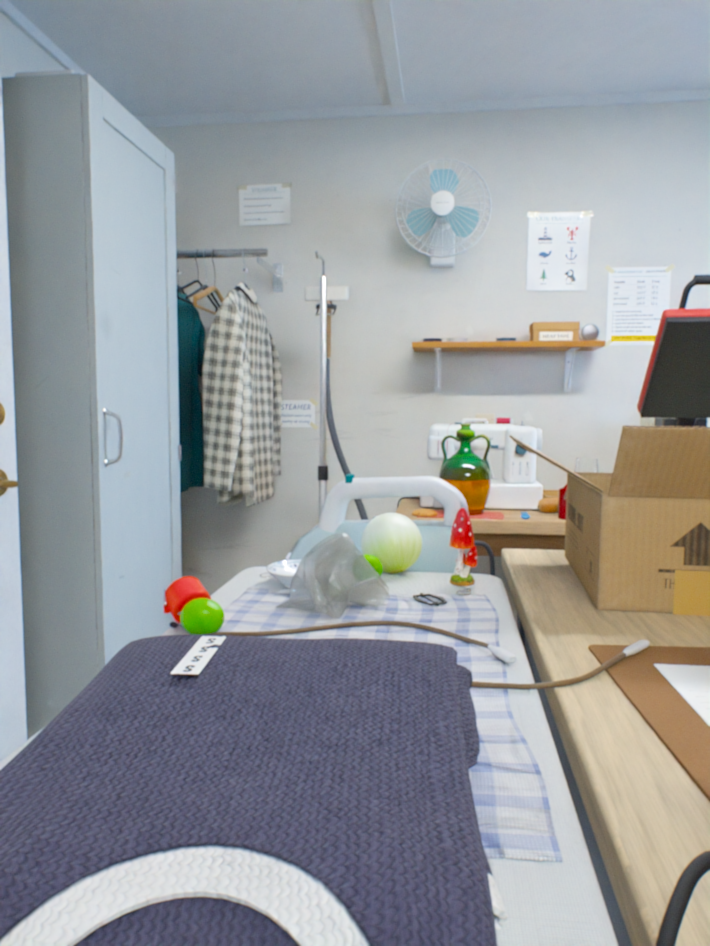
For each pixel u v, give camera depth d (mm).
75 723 413
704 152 2550
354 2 1990
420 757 391
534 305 2671
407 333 2740
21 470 1790
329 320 2464
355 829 328
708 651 668
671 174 2570
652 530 796
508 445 2320
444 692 454
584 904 332
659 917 323
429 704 439
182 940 293
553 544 2137
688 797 423
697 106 2539
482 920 282
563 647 687
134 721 419
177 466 2276
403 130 2674
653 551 798
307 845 323
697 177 2560
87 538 1784
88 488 1772
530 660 1034
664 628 748
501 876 351
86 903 297
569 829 391
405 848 317
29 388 1768
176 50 2263
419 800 355
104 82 2489
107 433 1804
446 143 2659
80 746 394
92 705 432
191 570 2938
